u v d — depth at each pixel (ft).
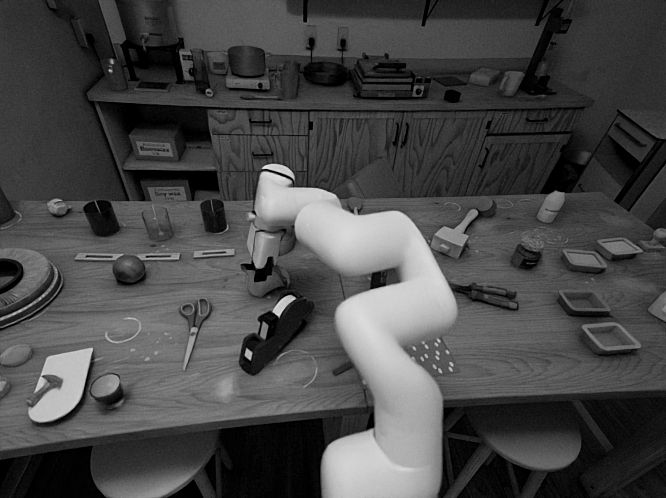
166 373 2.733
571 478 5.251
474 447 5.431
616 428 5.827
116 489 2.991
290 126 7.499
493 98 7.861
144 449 3.198
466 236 3.911
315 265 3.699
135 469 3.089
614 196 7.552
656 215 7.213
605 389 2.866
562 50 9.259
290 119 7.411
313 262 3.731
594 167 8.267
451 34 8.683
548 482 5.186
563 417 3.635
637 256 4.093
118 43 8.060
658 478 5.372
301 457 5.174
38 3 5.717
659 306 3.393
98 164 7.022
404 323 1.530
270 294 3.369
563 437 3.494
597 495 5.024
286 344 2.971
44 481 4.891
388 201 4.682
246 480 4.940
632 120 7.324
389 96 7.527
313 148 7.832
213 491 3.628
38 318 3.051
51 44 5.908
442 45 8.797
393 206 4.601
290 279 3.529
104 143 7.318
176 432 2.515
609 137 8.090
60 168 5.838
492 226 4.385
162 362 2.798
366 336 1.423
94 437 2.409
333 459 1.545
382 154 8.139
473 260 3.898
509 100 7.796
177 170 8.772
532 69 8.361
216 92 7.244
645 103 9.523
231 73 7.482
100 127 7.205
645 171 7.099
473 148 8.326
